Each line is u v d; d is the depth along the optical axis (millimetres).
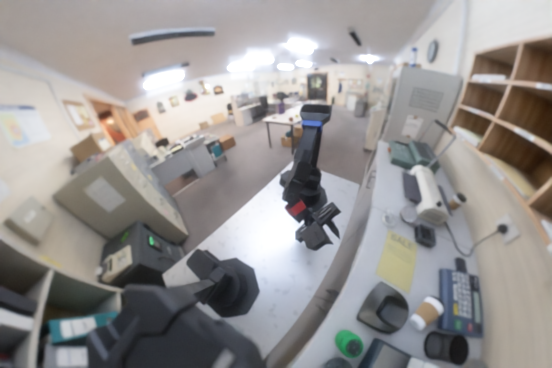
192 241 1252
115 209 636
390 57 2624
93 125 968
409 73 550
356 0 672
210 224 1451
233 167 2488
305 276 316
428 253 215
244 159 2686
